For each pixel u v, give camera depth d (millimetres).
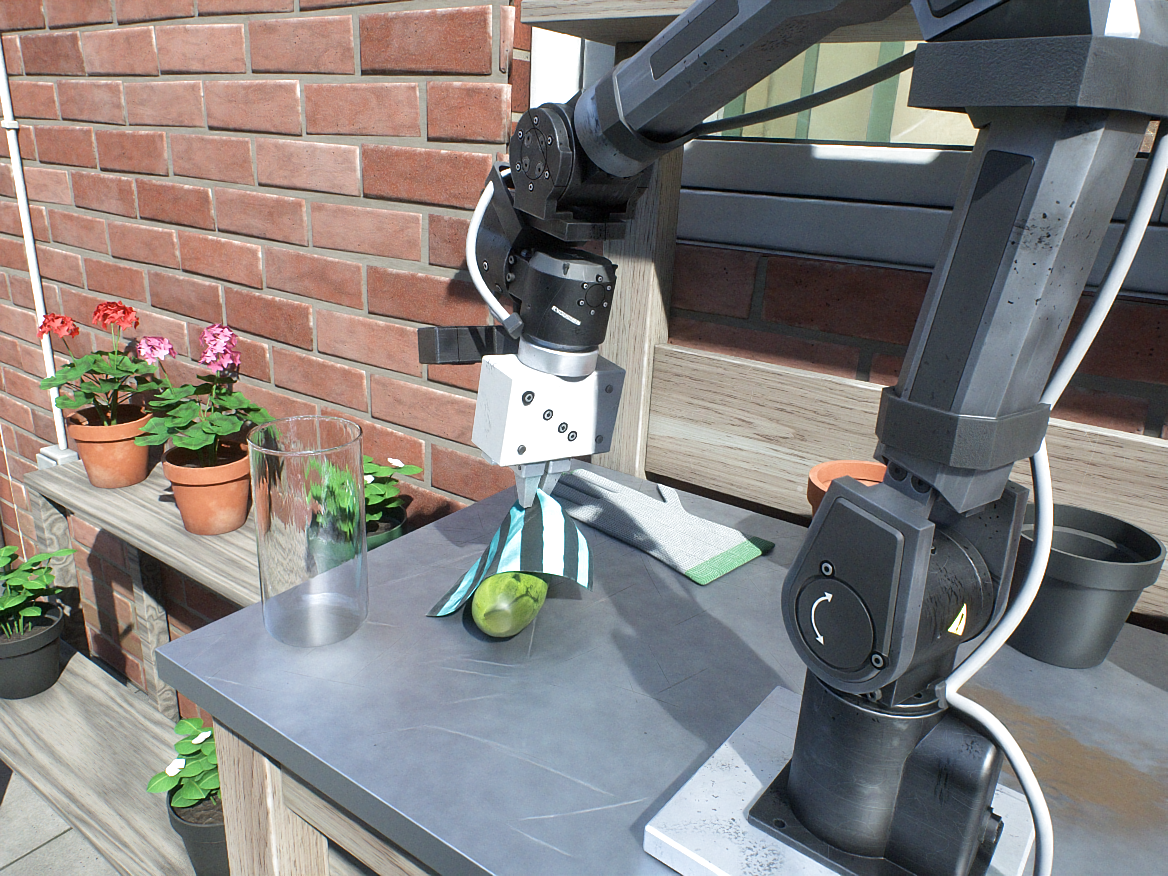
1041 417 322
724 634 589
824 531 343
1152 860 414
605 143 456
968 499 321
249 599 1091
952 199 731
